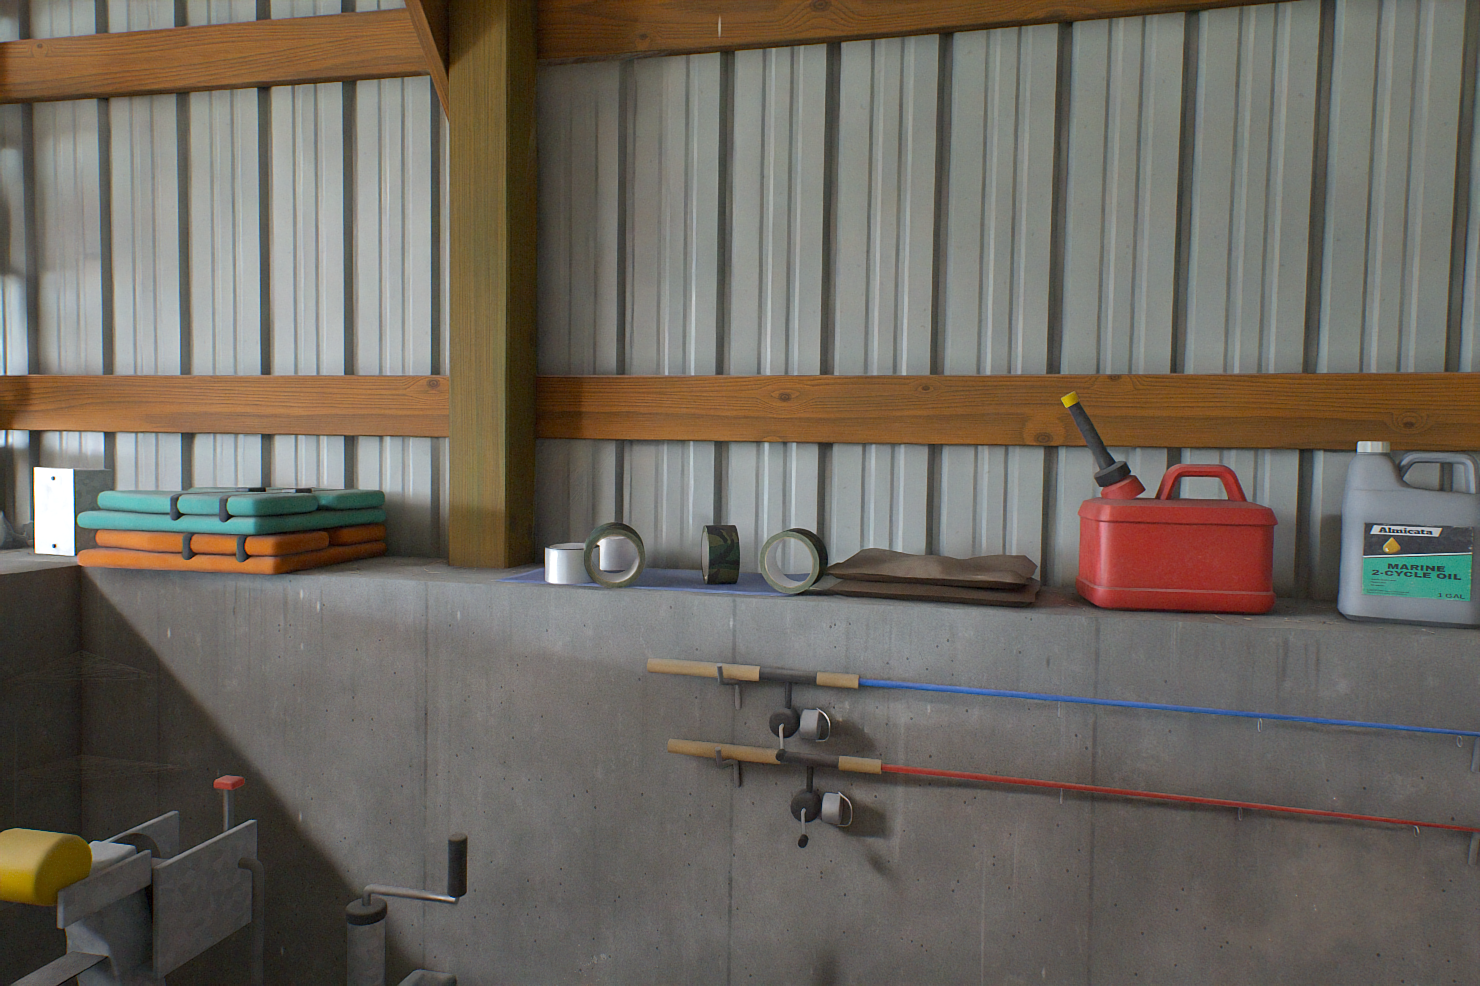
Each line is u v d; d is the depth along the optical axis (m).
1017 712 1.739
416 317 2.432
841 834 1.822
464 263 2.201
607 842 1.932
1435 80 1.904
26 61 2.628
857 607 1.801
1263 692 1.645
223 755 2.135
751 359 2.237
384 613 2.031
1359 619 1.697
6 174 2.707
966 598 1.784
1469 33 1.906
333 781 2.073
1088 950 1.726
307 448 2.518
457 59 2.187
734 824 1.870
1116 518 1.736
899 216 2.150
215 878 1.303
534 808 1.967
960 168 2.114
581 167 2.317
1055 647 1.720
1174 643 1.674
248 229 2.535
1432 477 1.928
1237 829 1.662
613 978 1.939
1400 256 1.927
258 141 2.519
